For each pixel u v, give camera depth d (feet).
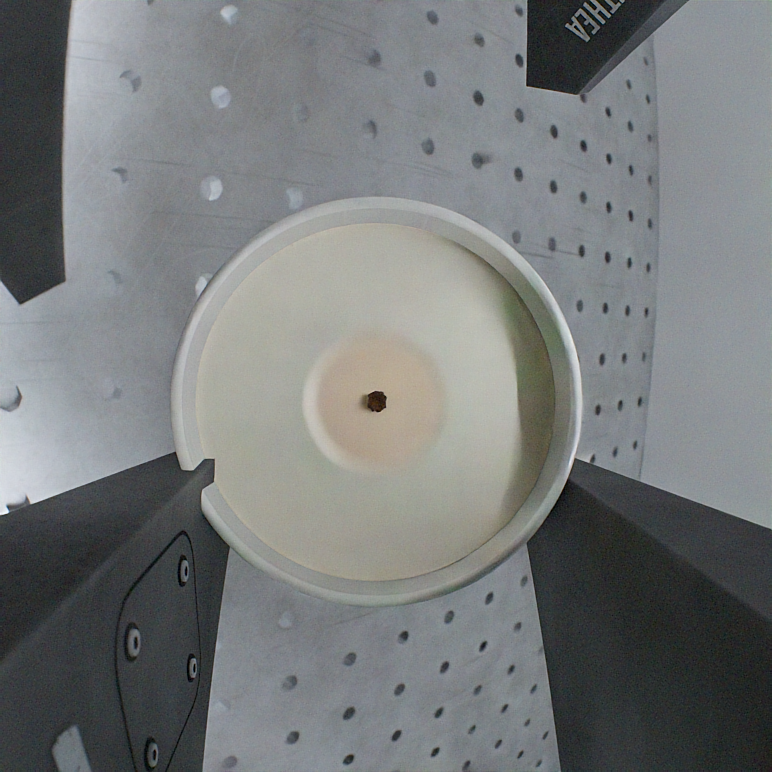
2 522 0.170
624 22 0.284
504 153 1.481
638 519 0.215
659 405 2.221
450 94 1.325
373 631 1.382
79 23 0.752
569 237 1.726
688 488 2.143
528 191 1.566
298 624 1.225
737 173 1.902
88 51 0.776
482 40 1.385
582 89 0.327
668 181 2.110
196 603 0.250
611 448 2.077
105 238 0.863
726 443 2.026
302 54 1.046
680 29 1.958
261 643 1.164
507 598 1.754
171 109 0.897
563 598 0.277
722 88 1.885
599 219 1.839
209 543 0.282
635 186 2.000
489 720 1.818
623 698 0.198
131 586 0.170
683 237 2.094
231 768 1.137
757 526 0.200
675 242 2.120
